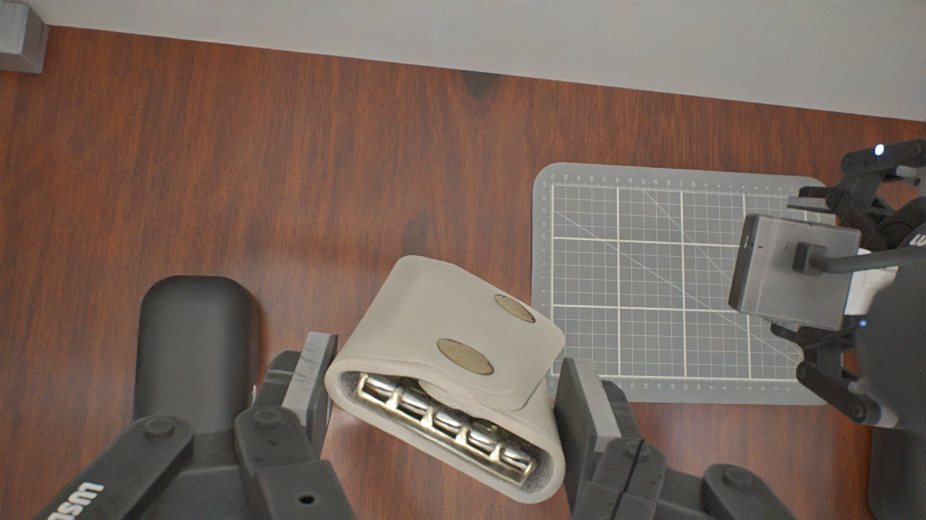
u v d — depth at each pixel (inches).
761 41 20.01
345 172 22.09
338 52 22.34
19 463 19.84
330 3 19.48
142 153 21.46
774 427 22.49
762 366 22.61
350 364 6.51
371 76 22.62
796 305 12.38
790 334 17.09
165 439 5.42
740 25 19.25
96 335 20.56
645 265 22.64
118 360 20.53
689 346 22.43
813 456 22.50
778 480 22.26
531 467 6.69
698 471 22.01
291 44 22.01
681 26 19.50
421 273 9.51
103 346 20.54
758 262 12.41
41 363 20.28
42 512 4.60
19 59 20.47
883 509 21.63
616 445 6.05
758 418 22.47
